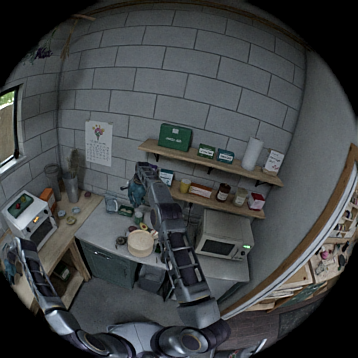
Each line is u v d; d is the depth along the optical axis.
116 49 0.986
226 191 1.228
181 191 1.300
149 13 0.781
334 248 1.373
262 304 1.426
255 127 1.121
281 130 1.079
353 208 1.111
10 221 0.747
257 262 1.158
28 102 0.884
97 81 1.143
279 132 1.091
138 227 1.455
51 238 1.087
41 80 0.915
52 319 0.223
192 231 1.531
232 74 0.970
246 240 1.175
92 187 1.693
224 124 1.163
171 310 1.512
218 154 1.124
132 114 1.248
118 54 1.009
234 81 0.993
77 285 1.386
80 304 1.284
